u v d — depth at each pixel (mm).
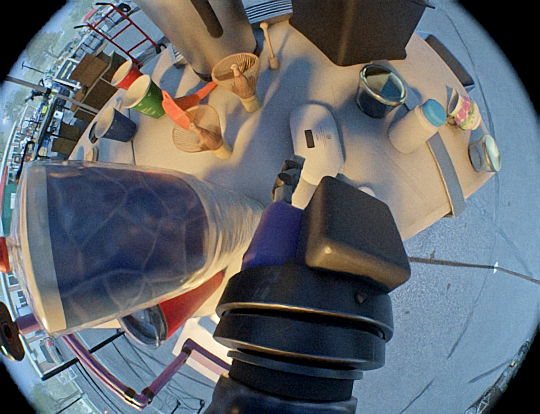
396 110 223
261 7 238
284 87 262
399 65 206
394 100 168
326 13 143
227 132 285
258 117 273
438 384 713
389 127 226
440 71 174
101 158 365
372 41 167
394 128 209
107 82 1001
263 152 274
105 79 952
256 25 250
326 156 224
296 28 240
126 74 240
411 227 231
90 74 793
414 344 840
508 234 542
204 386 1214
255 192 280
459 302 745
